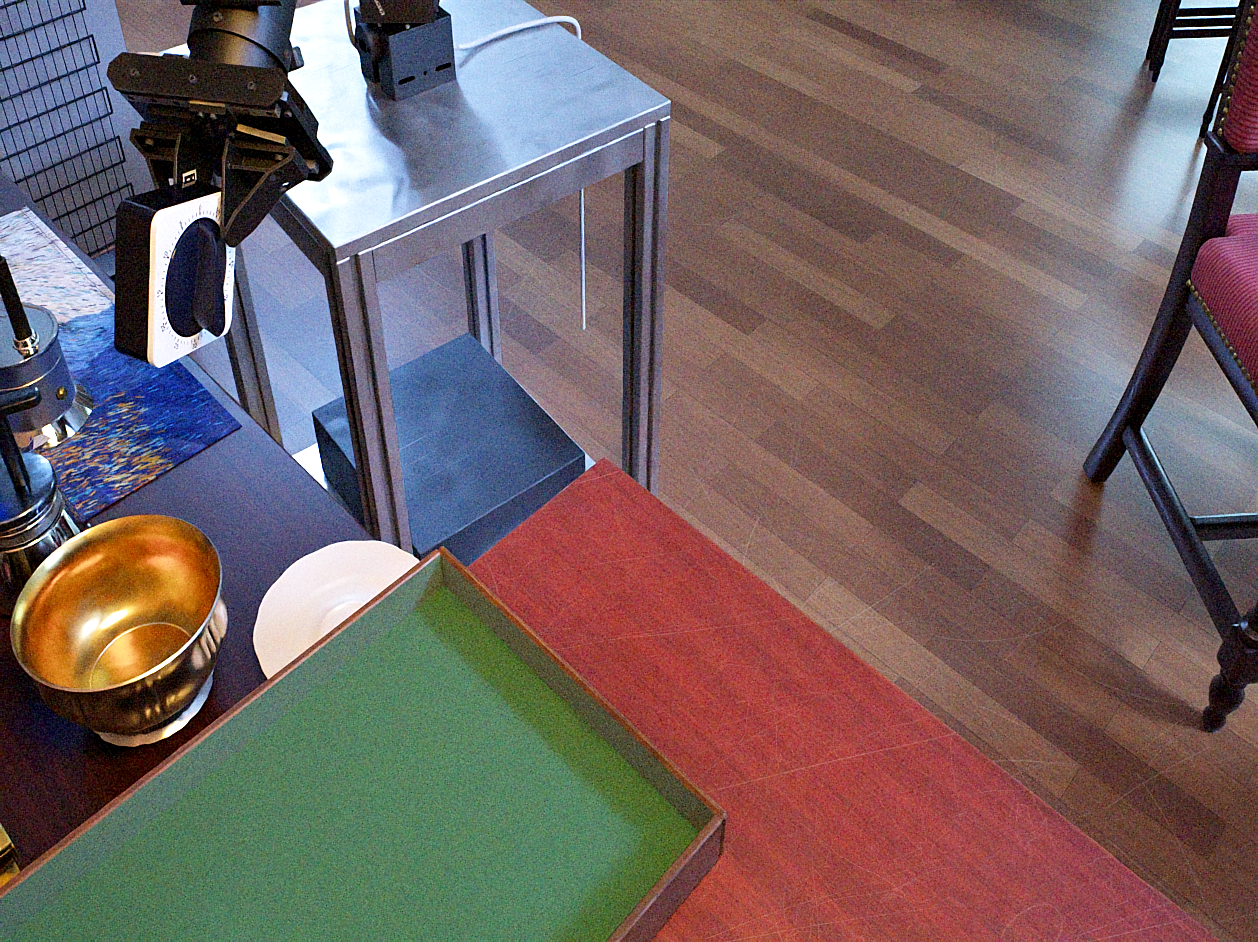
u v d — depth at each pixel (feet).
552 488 5.228
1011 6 10.853
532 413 5.452
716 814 1.446
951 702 5.411
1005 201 8.470
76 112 6.216
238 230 2.261
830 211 8.328
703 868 1.454
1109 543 6.132
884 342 7.285
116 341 2.160
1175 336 5.564
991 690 5.463
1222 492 6.416
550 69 4.411
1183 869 4.853
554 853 1.471
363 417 3.959
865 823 1.529
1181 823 5.001
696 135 9.049
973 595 5.865
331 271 3.692
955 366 7.134
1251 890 4.794
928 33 10.411
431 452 5.254
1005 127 9.240
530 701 1.630
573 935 1.398
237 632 2.329
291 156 2.241
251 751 1.565
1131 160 8.919
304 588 2.370
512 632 1.664
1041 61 10.068
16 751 2.130
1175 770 5.183
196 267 2.198
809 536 6.123
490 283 5.979
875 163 8.809
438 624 1.721
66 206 6.383
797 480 6.413
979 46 10.249
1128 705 5.420
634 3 10.727
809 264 7.862
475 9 4.768
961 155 8.919
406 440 5.306
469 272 5.953
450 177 3.855
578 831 1.493
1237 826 4.996
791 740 1.615
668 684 1.676
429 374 5.634
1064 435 6.716
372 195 3.768
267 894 1.426
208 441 2.709
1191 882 4.813
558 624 1.748
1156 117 9.407
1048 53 10.180
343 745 1.574
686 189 8.495
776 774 1.577
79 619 2.218
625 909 1.422
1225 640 5.076
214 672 2.260
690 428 6.691
